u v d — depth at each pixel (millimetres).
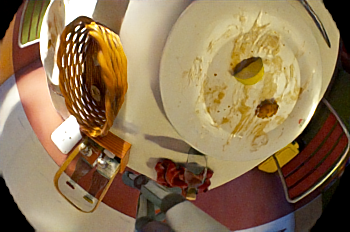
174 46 112
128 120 227
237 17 81
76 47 128
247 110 142
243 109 143
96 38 82
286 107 118
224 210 406
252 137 161
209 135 171
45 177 185
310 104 87
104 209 254
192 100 148
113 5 110
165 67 126
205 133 170
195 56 117
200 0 77
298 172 248
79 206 206
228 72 124
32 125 262
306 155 240
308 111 93
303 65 75
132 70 165
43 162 218
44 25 114
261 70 97
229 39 103
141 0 103
